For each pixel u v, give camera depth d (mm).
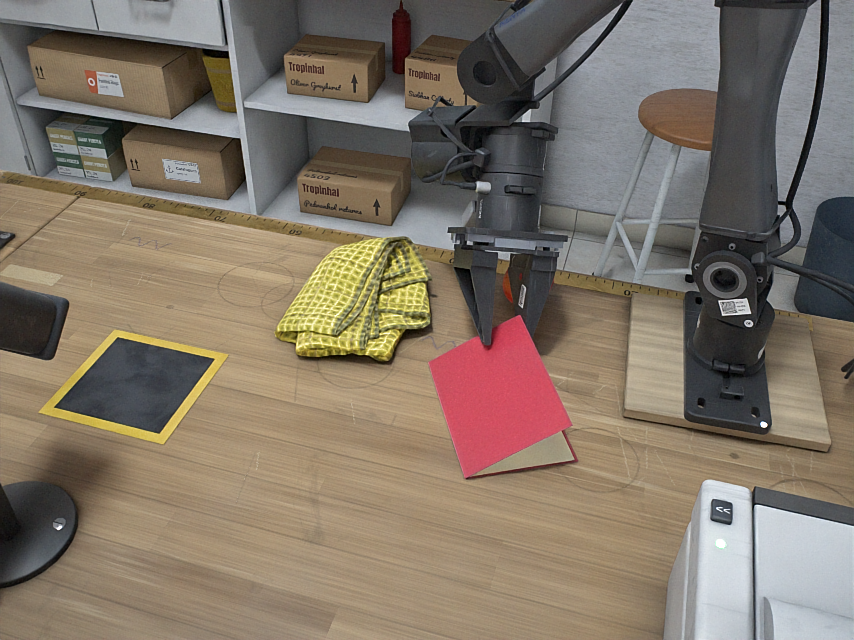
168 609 597
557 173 2593
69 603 599
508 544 646
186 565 626
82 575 617
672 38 2244
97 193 1051
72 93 2452
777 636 434
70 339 829
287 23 2432
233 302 880
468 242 2415
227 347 823
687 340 807
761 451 727
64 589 608
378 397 772
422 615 597
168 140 2524
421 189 2649
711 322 753
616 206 2604
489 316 773
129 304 875
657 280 2487
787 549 498
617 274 2508
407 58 2152
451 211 2547
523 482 695
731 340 746
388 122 2171
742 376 768
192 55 2409
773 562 490
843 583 480
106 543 640
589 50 814
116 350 816
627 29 2264
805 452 726
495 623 593
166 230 987
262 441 726
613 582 621
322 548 640
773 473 707
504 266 940
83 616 591
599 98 2406
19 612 592
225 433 733
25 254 944
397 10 2330
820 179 2363
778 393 765
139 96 2373
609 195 2588
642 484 695
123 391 771
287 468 703
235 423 743
